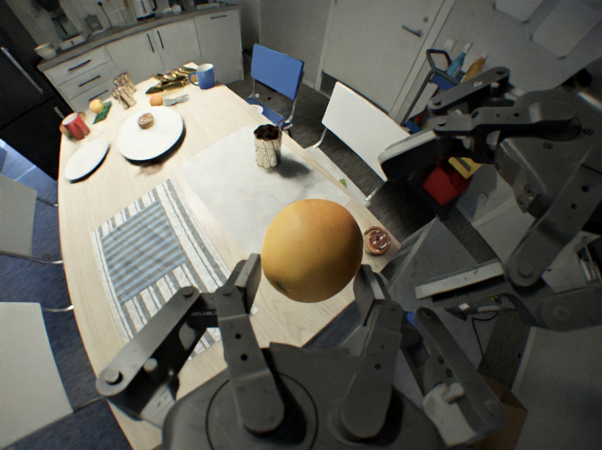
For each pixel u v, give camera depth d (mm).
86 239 393
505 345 982
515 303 51
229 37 1539
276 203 500
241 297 93
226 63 1775
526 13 464
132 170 508
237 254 434
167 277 386
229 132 605
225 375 51
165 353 57
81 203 437
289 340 363
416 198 1514
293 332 371
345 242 101
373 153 733
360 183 1509
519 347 970
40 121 847
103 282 352
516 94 66
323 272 97
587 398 422
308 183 537
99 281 354
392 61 1246
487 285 56
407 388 347
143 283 369
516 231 1107
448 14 739
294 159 571
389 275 1200
